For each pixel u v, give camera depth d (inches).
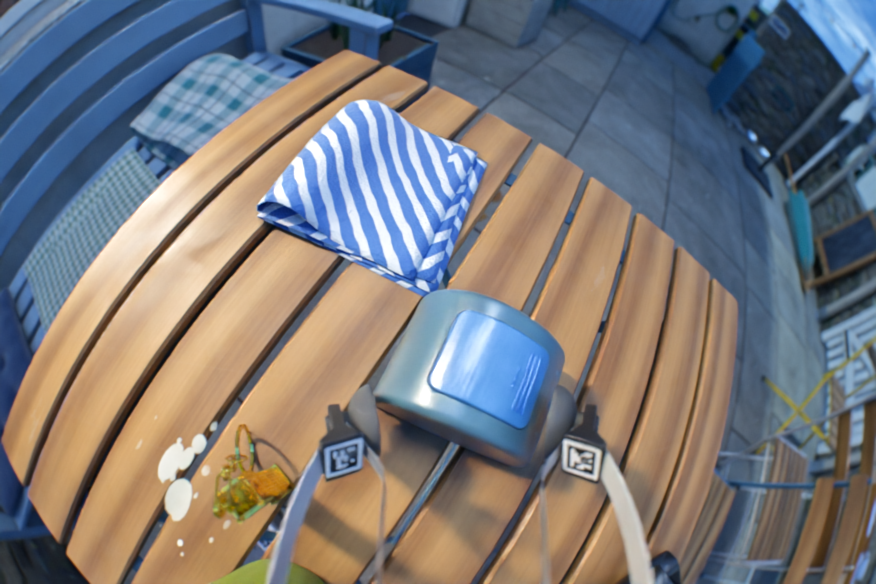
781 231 73.11
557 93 66.31
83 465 5.44
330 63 13.24
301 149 10.88
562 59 75.65
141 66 20.29
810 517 8.92
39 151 15.20
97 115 18.67
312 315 8.75
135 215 8.81
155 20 17.70
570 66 74.70
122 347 7.20
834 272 56.78
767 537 16.36
